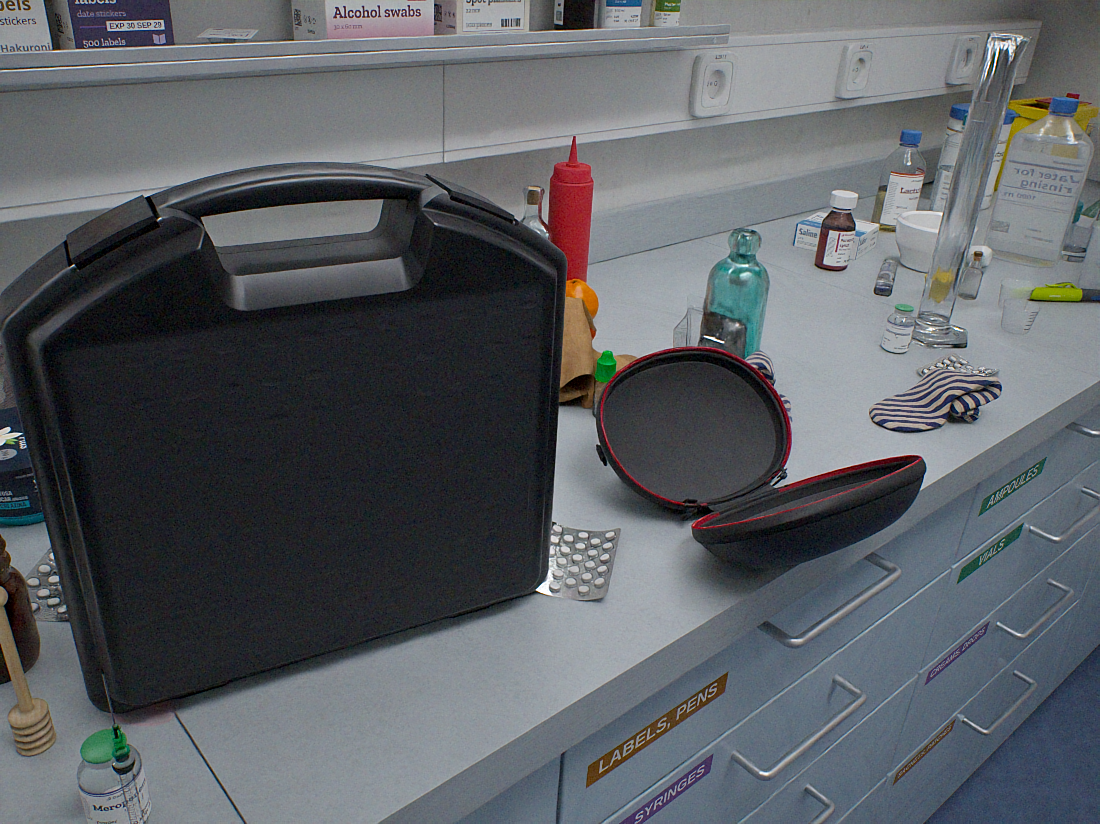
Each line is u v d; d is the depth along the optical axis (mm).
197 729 544
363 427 521
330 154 960
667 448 813
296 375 489
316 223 1038
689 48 1239
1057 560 1362
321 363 492
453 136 1050
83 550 477
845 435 902
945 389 936
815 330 1139
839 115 1613
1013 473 1069
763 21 1392
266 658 560
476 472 573
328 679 584
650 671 625
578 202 1107
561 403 935
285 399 492
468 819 605
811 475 832
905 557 945
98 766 457
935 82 1677
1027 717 1808
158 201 457
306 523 532
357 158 982
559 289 555
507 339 541
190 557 506
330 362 495
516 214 1223
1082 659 1790
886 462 742
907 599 1004
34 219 850
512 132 1102
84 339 431
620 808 749
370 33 894
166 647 524
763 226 1533
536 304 540
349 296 484
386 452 536
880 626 975
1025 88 1958
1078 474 1260
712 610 661
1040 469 1131
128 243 433
